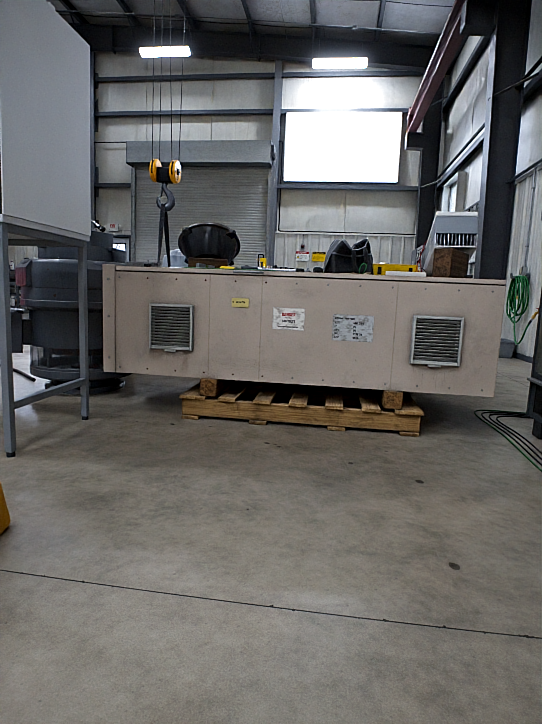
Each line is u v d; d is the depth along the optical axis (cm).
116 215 1276.5
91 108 1218.6
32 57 168.4
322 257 1203.2
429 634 90.4
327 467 178.9
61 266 260.7
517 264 591.2
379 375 226.7
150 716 70.1
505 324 626.3
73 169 200.4
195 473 167.5
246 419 242.9
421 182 1126.7
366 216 1187.5
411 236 1166.6
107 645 84.1
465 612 97.3
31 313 278.2
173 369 240.4
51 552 113.2
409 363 223.0
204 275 231.2
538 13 595.7
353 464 183.3
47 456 177.5
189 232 283.1
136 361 242.6
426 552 120.6
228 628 90.1
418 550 121.5
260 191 1198.3
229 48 1141.3
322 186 1178.5
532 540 128.5
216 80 1191.4
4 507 121.1
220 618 92.8
